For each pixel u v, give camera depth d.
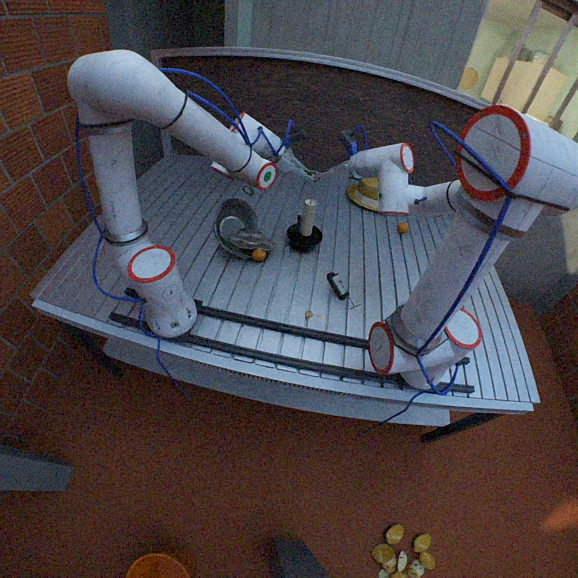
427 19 0.835
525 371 0.741
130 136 0.439
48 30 0.640
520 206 0.239
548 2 0.638
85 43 0.829
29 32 0.576
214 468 1.139
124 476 1.030
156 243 0.933
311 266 0.936
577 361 1.476
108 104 0.303
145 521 0.917
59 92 0.826
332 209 1.180
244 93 1.121
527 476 1.140
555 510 0.987
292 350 0.728
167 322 0.645
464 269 0.339
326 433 1.314
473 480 1.150
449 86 1.056
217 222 0.898
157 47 1.411
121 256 0.581
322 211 1.159
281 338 0.762
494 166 0.235
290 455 1.225
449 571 0.847
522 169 0.200
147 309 0.618
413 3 0.796
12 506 0.783
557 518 0.956
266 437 1.272
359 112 1.113
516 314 2.011
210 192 1.182
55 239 1.098
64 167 1.030
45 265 1.066
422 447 1.282
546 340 1.855
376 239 1.093
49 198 0.993
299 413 1.372
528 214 0.243
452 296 0.377
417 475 1.181
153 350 0.708
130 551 0.813
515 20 1.849
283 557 0.676
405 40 0.940
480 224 0.285
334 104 1.106
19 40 0.558
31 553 0.686
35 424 1.049
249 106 1.174
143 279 0.527
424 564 0.836
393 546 0.945
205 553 0.873
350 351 0.744
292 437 1.286
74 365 1.338
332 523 1.019
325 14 0.918
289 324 0.756
